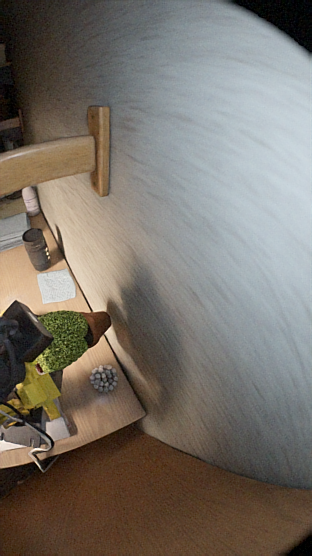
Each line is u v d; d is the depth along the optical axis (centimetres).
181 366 21.2
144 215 17.4
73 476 39.8
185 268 15.0
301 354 6.4
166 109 8.5
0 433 39.7
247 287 9.7
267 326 8.8
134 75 8.2
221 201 9.1
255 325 9.7
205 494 12.2
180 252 14.8
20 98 44.3
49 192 57.9
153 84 7.7
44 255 66.3
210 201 9.9
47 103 25.6
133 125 12.2
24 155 14.4
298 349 6.6
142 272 22.5
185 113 7.6
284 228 6.0
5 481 80.5
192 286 15.0
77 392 49.4
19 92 42.0
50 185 52.3
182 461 24.5
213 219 10.3
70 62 12.4
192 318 16.4
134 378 45.6
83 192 29.8
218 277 11.8
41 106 29.3
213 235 10.9
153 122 10.2
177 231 14.1
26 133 58.0
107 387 50.1
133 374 45.0
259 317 9.3
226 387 13.9
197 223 11.8
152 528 10.0
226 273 11.0
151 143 11.7
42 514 19.5
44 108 28.3
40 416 43.3
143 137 12.1
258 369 10.0
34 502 25.7
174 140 9.7
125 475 29.7
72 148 15.8
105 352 55.7
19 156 14.2
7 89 65.1
